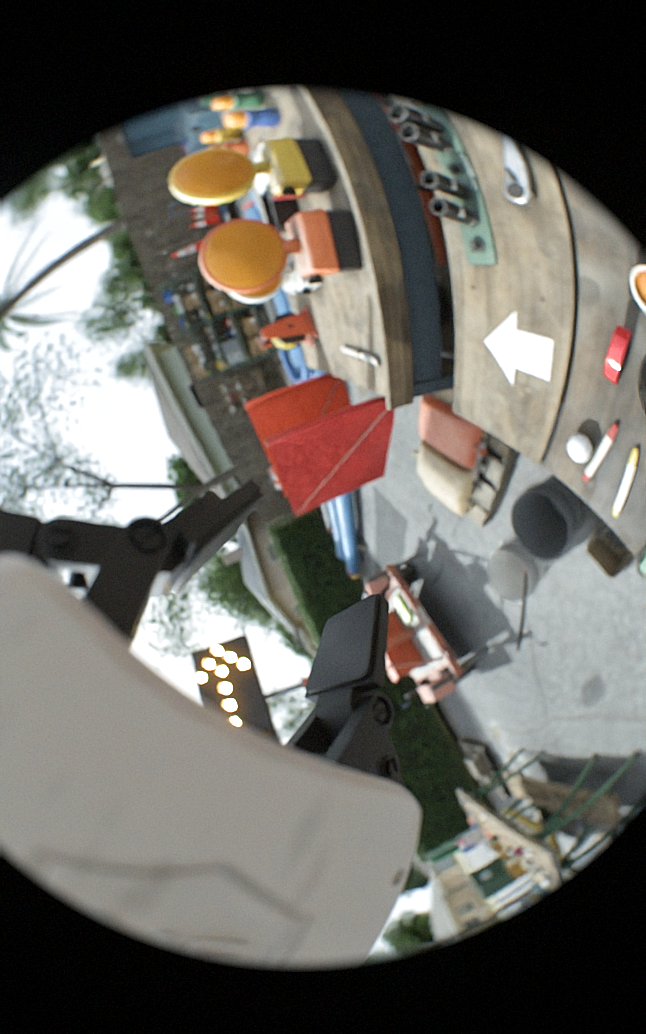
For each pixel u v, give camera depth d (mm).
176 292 2724
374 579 2484
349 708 60
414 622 2225
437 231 361
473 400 393
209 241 248
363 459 913
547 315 144
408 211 193
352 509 3807
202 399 4462
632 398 83
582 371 145
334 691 69
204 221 1656
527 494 775
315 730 64
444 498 1458
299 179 157
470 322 285
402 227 228
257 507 6895
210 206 1446
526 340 207
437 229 353
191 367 3931
